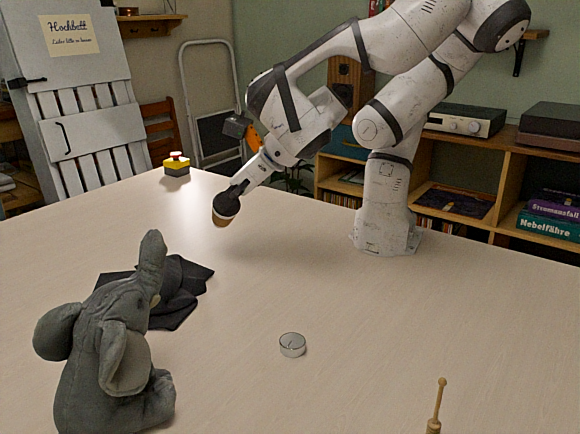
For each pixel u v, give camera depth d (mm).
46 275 1139
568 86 2082
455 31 905
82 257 1218
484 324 973
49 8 1803
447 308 1023
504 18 816
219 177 1761
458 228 2274
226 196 1064
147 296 727
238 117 1058
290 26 2808
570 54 2040
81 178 2673
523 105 2211
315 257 1221
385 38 817
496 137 2000
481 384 822
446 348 906
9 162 2870
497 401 788
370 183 1184
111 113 2015
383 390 809
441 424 714
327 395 798
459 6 794
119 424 677
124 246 1272
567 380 832
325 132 905
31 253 1237
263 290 1083
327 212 1477
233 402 784
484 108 2115
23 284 1104
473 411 769
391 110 1045
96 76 1957
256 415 760
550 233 1941
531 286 1102
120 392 649
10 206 2400
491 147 1918
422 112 1058
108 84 2153
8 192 2458
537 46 2102
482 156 2395
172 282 1050
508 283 1113
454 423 747
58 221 1413
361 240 1248
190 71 2870
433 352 896
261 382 825
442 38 823
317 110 919
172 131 2873
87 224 1395
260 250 1254
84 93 1930
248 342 920
